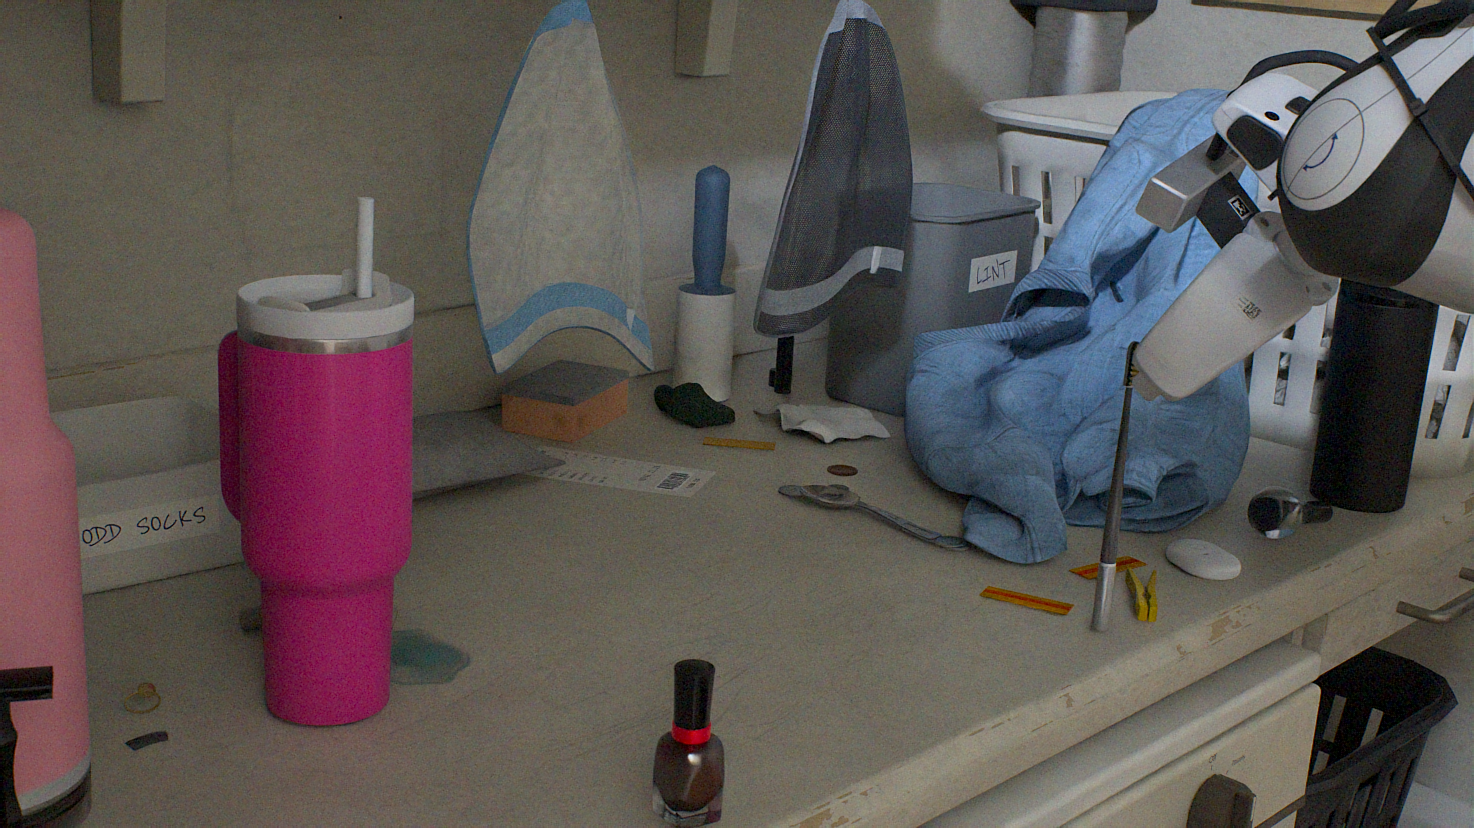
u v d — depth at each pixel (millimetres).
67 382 1285
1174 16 2009
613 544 1271
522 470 1337
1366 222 804
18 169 1243
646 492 1383
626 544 1272
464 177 1524
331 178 1429
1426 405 1513
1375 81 812
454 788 919
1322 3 1871
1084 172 1671
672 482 1409
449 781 926
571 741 977
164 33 1250
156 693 992
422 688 1030
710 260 1603
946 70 1966
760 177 1790
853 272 1440
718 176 1584
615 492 1379
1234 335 958
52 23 1237
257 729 970
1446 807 1890
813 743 991
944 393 1468
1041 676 1094
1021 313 1536
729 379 1639
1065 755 1117
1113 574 1157
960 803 1004
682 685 874
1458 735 1918
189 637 1079
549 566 1223
